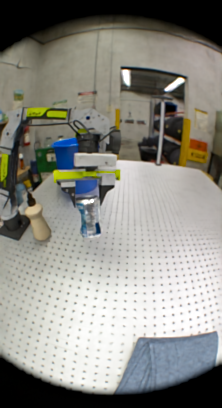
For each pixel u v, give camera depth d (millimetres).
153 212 619
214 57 822
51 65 1367
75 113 290
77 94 1811
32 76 1389
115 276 364
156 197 727
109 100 1870
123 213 609
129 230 524
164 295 304
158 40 932
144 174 989
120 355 162
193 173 1103
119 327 232
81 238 483
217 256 392
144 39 969
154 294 310
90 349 173
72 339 191
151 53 1186
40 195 723
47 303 270
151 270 381
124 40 1036
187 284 323
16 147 329
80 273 365
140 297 306
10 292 258
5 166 326
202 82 1342
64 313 252
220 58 768
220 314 205
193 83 1415
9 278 297
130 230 524
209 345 118
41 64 1307
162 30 704
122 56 1302
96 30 843
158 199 712
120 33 907
